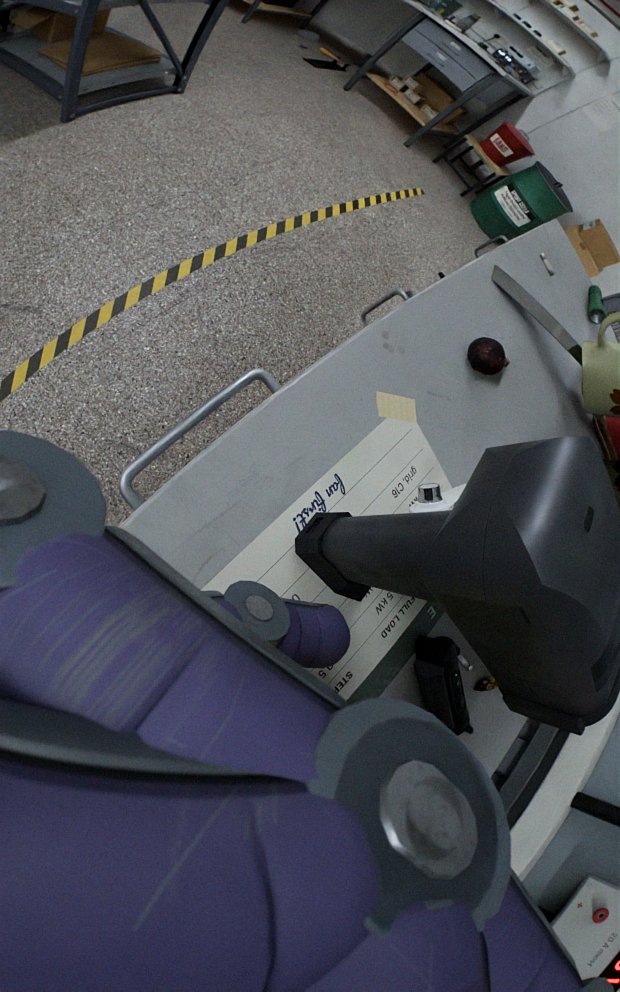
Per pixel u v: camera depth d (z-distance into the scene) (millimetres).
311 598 229
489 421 308
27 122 603
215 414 1063
